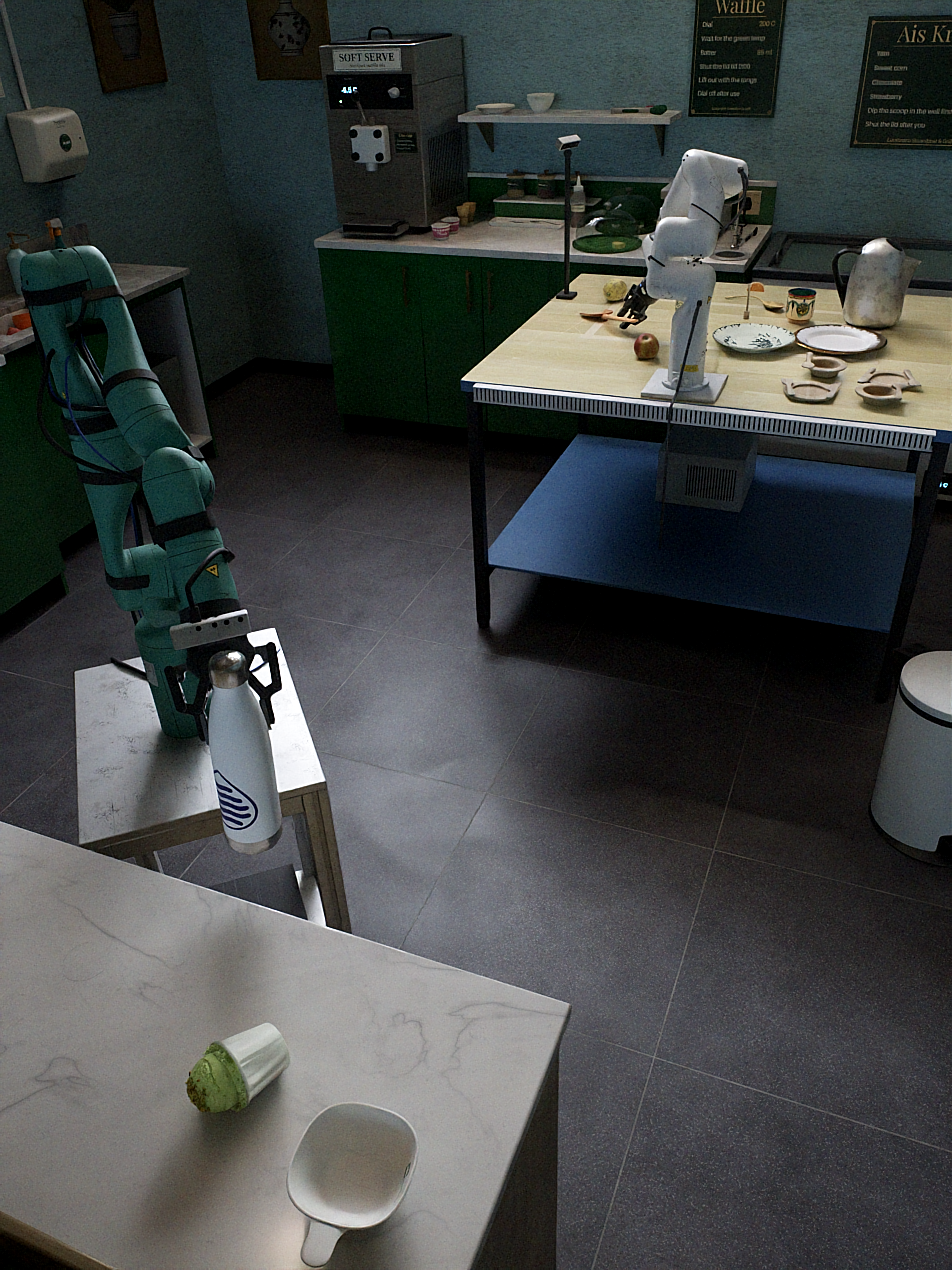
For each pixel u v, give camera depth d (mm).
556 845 2460
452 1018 1111
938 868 2347
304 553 3739
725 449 3354
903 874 2337
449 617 3335
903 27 3537
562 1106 1898
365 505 4051
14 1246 885
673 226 2480
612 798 2589
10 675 3157
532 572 3117
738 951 2177
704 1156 1806
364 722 2890
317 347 5243
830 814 2509
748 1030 2016
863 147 3791
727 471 3316
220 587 1204
